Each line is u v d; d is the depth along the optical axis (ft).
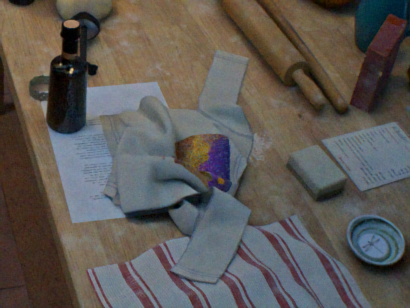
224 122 3.992
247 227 3.343
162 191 3.506
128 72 4.350
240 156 3.691
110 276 3.238
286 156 3.800
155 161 3.503
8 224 7.126
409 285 3.118
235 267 3.125
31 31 4.673
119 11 4.844
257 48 4.429
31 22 4.750
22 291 6.531
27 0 4.886
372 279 3.163
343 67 4.390
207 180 3.554
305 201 3.553
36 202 6.444
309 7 4.909
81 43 4.425
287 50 4.200
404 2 4.181
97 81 4.288
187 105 4.121
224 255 3.198
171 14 4.819
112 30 4.678
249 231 3.313
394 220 3.430
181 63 4.415
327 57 4.468
